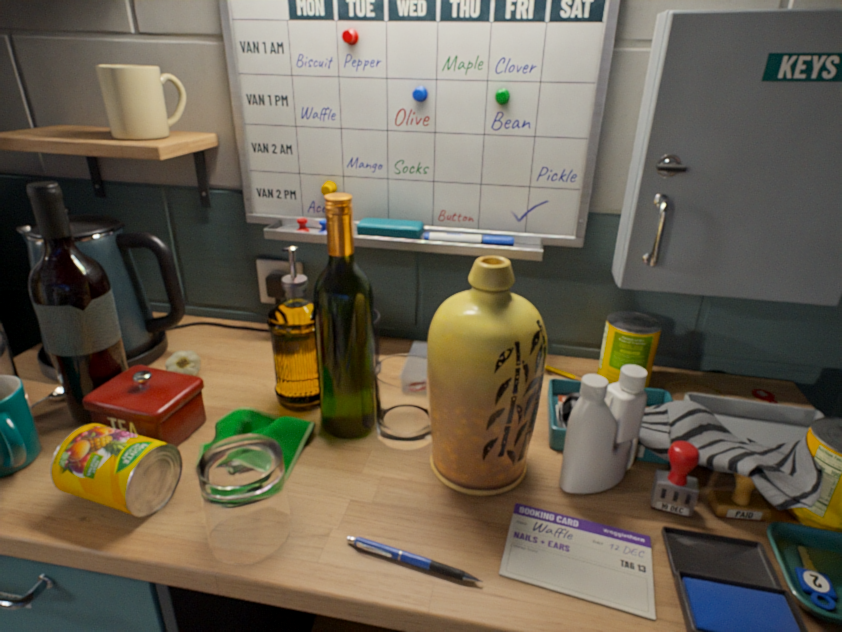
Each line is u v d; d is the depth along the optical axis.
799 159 0.681
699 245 0.744
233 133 0.890
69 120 0.938
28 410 0.658
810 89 0.650
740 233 0.728
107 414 0.675
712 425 0.689
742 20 0.635
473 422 0.580
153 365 0.878
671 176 0.713
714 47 0.651
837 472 0.560
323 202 0.892
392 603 0.503
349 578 0.526
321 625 0.913
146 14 0.841
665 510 0.610
